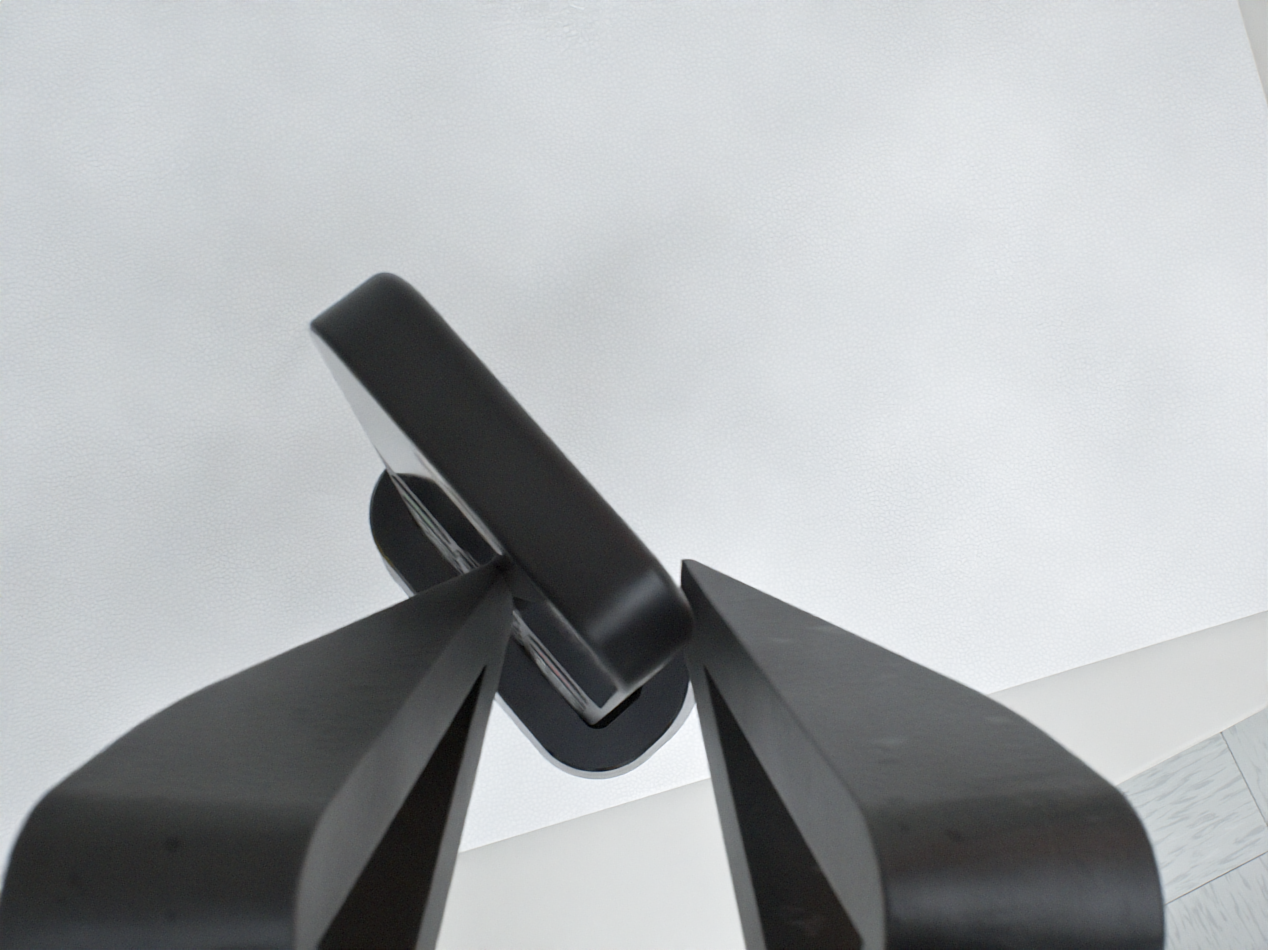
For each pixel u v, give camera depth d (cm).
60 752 27.9
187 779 7.4
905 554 28.4
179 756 7.8
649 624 11.1
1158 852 120.2
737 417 28.3
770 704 9.7
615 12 28.2
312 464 28.0
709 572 13.6
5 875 6.7
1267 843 120.5
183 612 27.9
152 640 27.9
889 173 28.4
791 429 28.3
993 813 7.2
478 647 12.3
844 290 28.4
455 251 28.1
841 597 28.4
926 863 7.0
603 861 28.7
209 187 27.9
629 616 11.0
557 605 10.9
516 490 11.2
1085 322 28.5
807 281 28.3
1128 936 7.0
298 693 9.1
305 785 7.5
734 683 11.2
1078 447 28.5
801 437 28.3
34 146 27.8
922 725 8.7
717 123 28.3
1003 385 28.5
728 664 11.5
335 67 28.0
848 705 9.1
